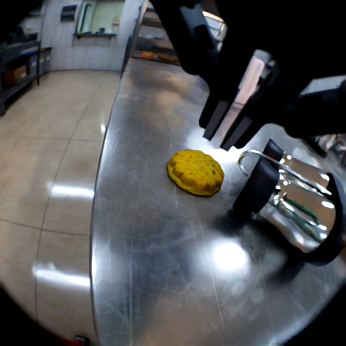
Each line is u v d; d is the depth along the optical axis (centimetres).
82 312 50.5
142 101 27.3
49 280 55.9
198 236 12.1
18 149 109.4
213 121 9.7
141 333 5.9
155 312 7.2
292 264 11.2
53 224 80.9
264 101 6.7
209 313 7.6
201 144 21.8
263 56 353.8
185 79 49.1
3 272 42.7
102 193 12.7
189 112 28.6
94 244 9.5
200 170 15.6
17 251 57.3
